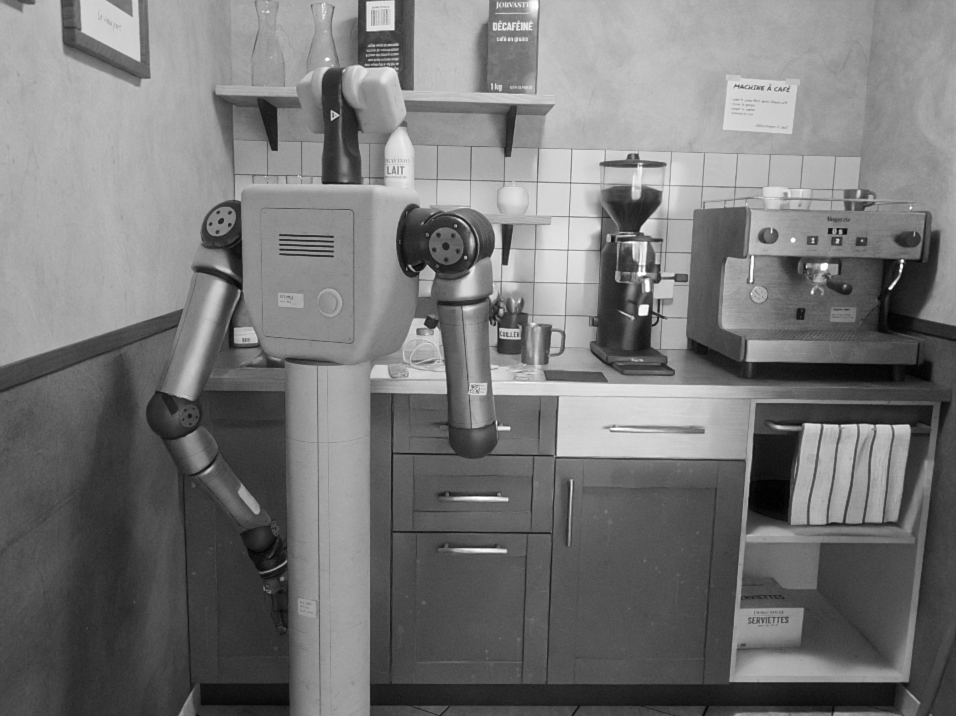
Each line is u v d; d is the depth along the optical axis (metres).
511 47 2.256
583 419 2.008
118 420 1.604
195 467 1.481
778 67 2.438
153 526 1.805
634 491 2.050
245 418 1.978
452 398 1.447
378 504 2.024
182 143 1.960
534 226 2.478
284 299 1.394
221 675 2.081
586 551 2.071
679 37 2.414
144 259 1.730
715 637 2.112
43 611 1.317
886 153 2.338
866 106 2.456
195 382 1.452
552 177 2.457
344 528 1.440
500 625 2.094
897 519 2.210
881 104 2.370
